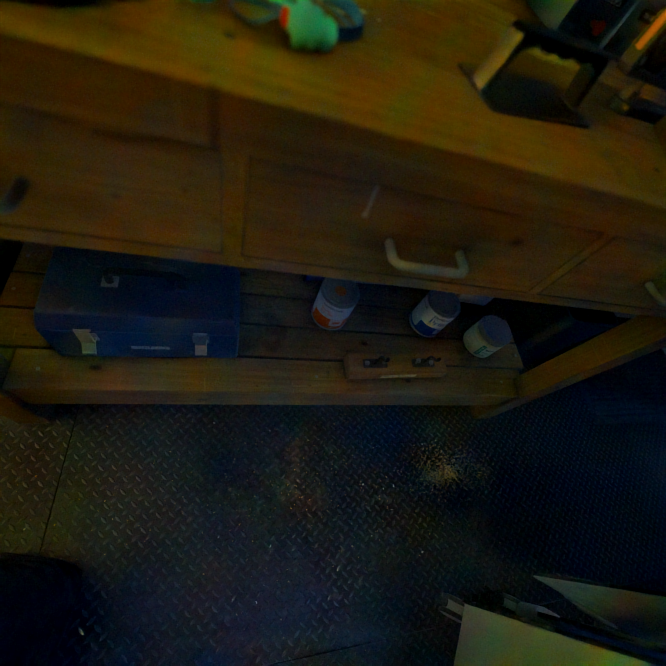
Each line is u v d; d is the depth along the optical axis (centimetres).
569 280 48.7
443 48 35.3
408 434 113.2
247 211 33.0
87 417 88.4
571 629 76.9
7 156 26.4
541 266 45.1
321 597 85.2
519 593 99.8
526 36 28.8
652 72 39.0
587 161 32.4
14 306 74.1
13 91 19.8
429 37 35.6
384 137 24.2
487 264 43.7
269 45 24.8
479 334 101.1
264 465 95.6
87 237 34.2
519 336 122.6
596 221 33.7
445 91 30.2
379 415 113.3
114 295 65.1
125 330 66.3
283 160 25.1
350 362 87.6
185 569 79.9
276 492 93.3
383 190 32.2
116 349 72.2
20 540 74.0
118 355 74.6
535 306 116.3
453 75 32.5
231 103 21.4
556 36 30.2
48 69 19.1
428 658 85.8
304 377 86.0
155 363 76.9
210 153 27.5
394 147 25.0
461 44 37.5
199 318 68.1
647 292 53.6
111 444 87.2
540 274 46.7
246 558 84.4
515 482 116.6
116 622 72.5
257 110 21.9
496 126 30.0
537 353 125.6
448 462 112.7
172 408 95.5
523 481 117.7
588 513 119.4
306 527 91.5
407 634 86.9
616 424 143.8
